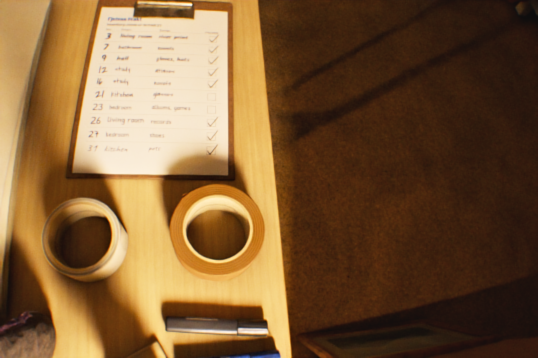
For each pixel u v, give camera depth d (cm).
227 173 53.9
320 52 162.4
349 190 141.7
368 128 152.7
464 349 88.5
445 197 147.6
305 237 132.8
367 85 160.3
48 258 41.7
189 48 60.2
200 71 59.0
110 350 43.9
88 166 50.9
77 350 43.2
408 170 149.0
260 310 48.6
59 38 57.8
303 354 119.0
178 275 48.5
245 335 45.9
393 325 124.2
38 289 44.8
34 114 52.7
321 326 123.1
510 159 160.5
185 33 61.2
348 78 159.9
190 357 45.3
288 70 156.2
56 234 45.2
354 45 167.2
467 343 90.1
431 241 140.0
